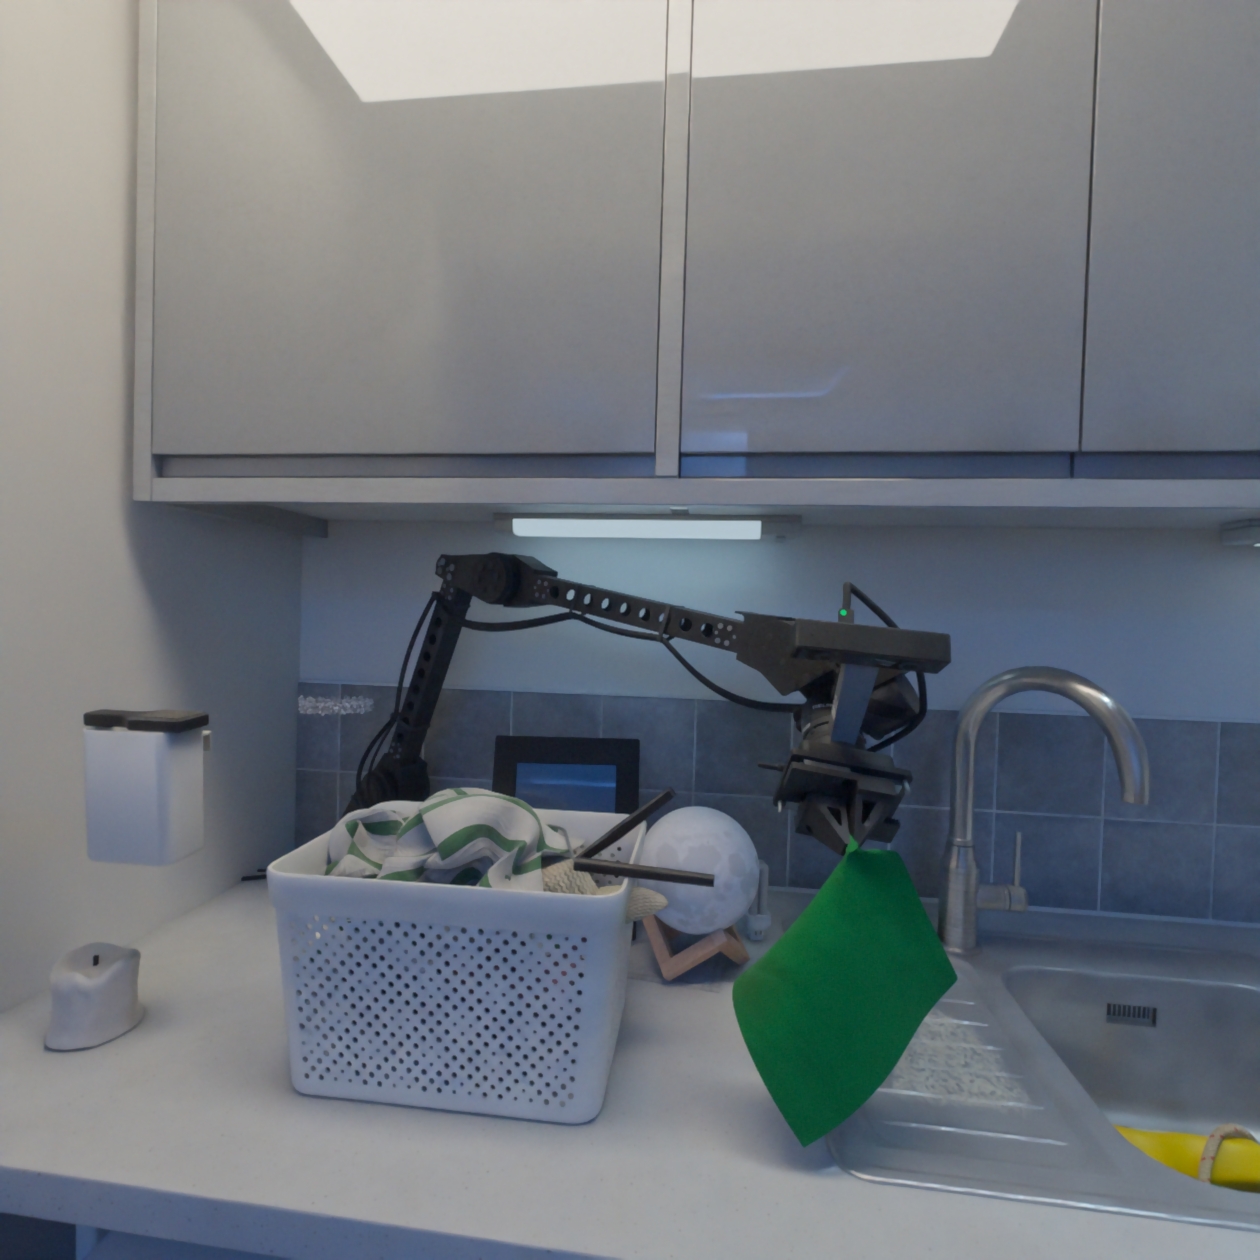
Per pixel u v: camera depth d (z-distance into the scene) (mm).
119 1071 616
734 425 717
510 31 740
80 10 753
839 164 699
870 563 1058
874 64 693
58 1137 538
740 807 1082
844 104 697
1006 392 682
